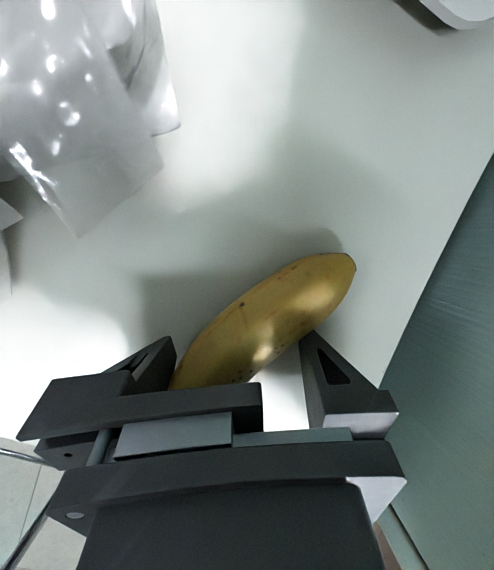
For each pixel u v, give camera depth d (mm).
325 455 66
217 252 143
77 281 141
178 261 142
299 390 163
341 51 129
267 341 115
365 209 144
